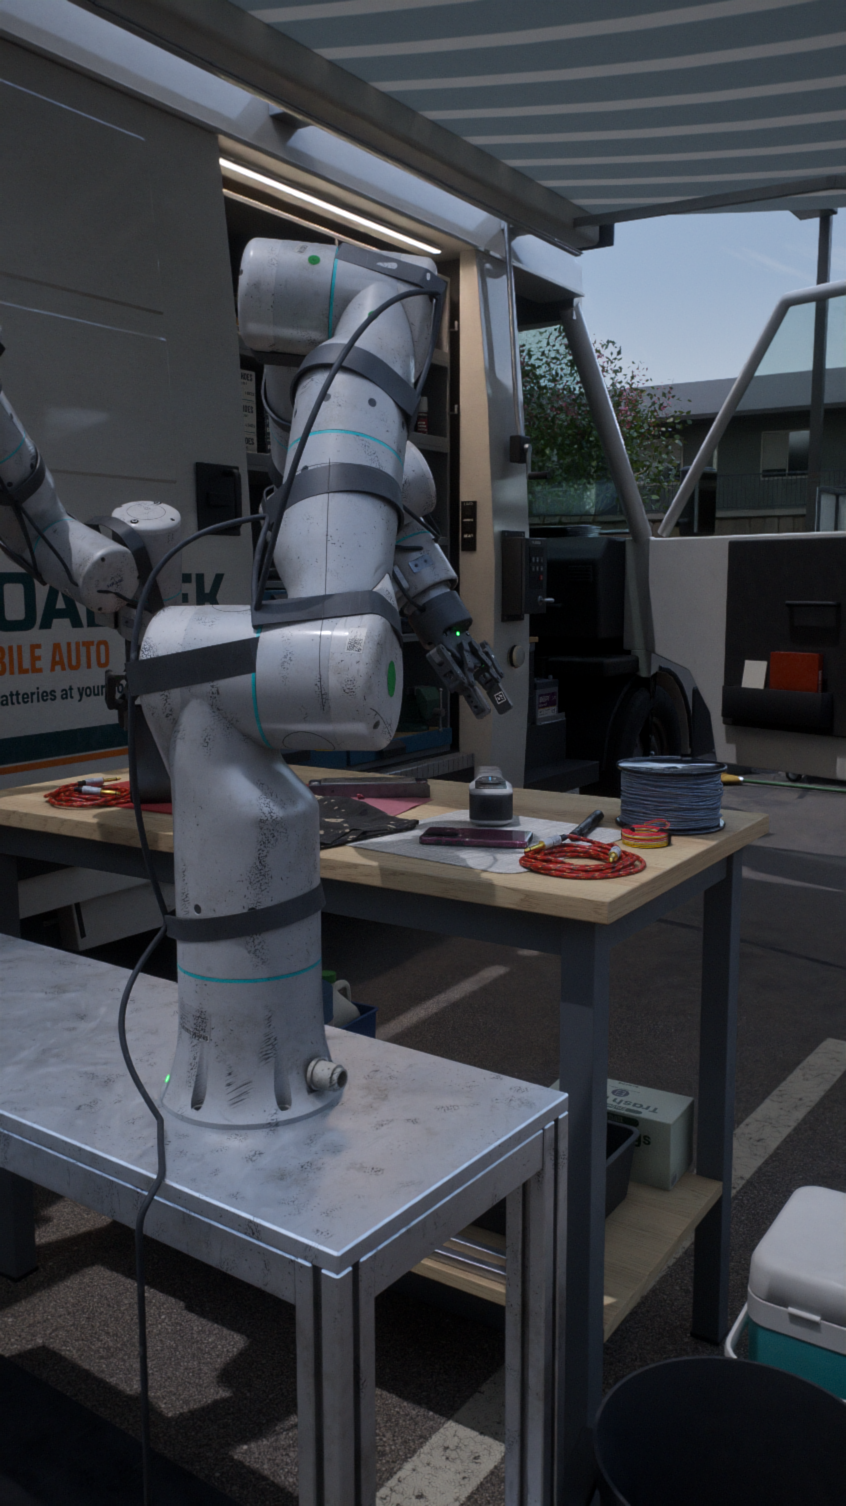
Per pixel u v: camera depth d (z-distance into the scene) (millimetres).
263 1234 847
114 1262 2187
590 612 5233
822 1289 1534
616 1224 1779
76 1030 1207
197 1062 1008
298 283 1101
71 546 1666
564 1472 1213
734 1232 2278
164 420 2791
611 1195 1788
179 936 1012
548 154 3574
